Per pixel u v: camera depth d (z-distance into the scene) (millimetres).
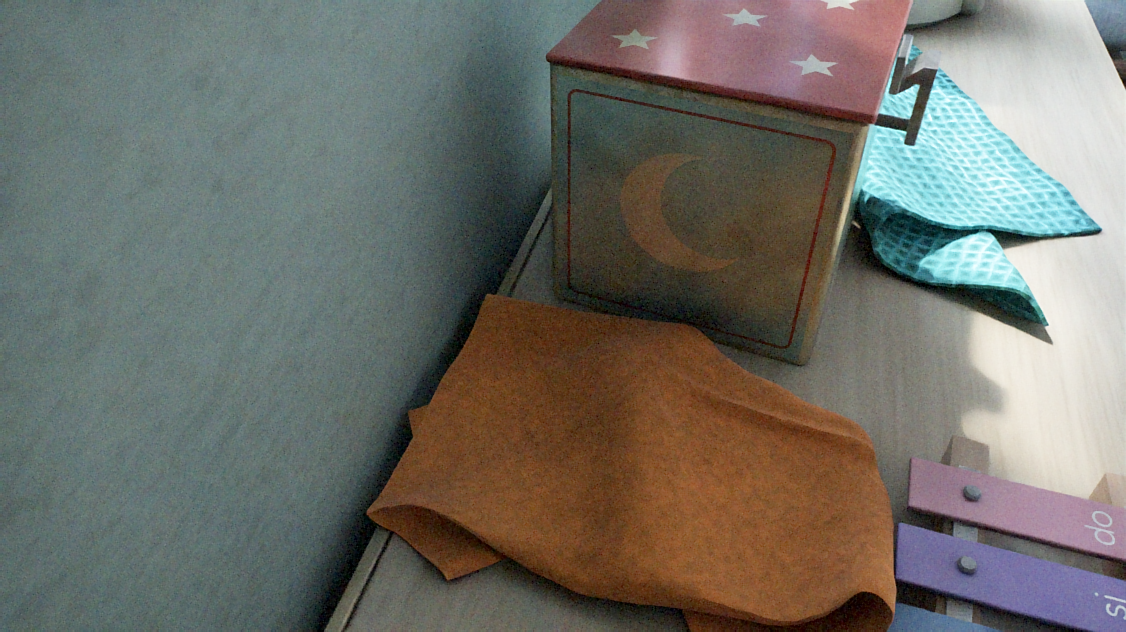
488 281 472
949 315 427
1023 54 651
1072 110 586
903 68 349
